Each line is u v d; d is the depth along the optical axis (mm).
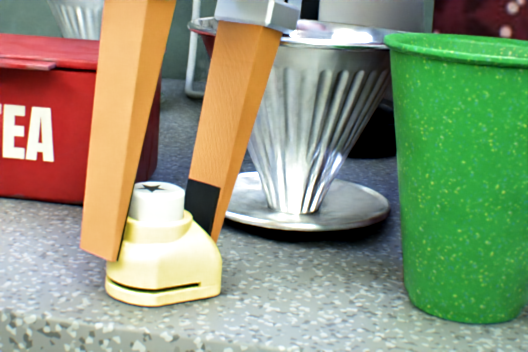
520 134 321
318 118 432
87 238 348
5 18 947
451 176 331
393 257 418
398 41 369
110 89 344
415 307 358
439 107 328
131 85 336
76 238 416
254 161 463
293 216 454
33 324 327
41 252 393
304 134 436
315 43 404
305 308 351
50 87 459
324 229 426
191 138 650
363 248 429
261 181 468
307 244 430
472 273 337
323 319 341
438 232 339
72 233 422
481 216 330
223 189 379
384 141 627
